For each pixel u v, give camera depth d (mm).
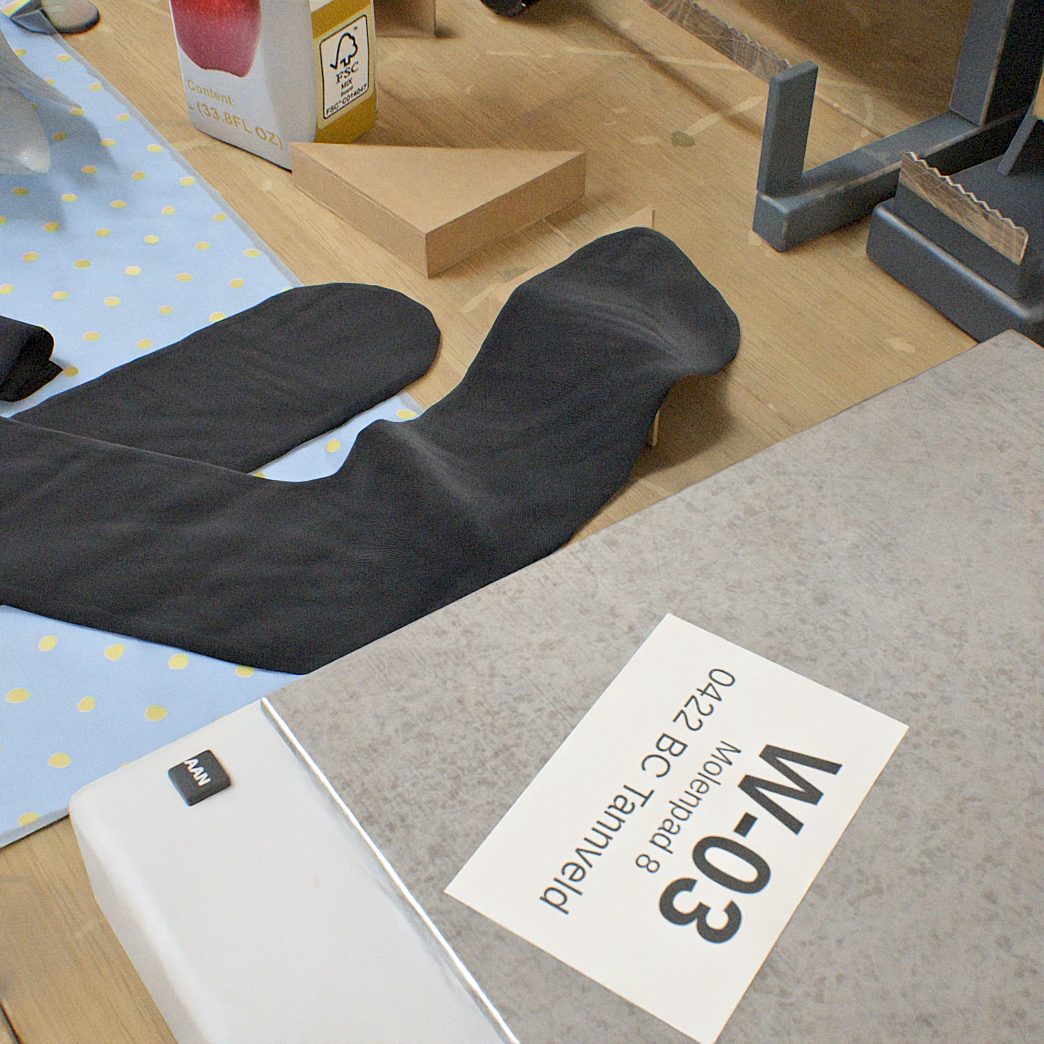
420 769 408
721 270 661
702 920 377
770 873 386
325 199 685
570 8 813
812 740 414
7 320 602
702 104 751
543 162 676
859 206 679
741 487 482
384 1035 366
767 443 586
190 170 705
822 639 440
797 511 475
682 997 364
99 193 692
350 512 553
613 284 613
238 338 621
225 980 376
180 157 712
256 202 692
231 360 611
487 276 656
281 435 582
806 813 399
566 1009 362
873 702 424
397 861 389
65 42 779
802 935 376
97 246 665
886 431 500
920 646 438
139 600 525
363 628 517
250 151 714
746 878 385
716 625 443
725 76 768
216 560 538
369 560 536
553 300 601
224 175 705
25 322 606
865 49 784
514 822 396
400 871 387
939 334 632
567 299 600
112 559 537
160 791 413
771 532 468
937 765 410
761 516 473
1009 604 449
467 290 650
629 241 631
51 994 432
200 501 556
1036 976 370
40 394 600
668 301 614
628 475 568
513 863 388
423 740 414
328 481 564
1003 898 384
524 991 365
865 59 778
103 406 592
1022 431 500
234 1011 370
